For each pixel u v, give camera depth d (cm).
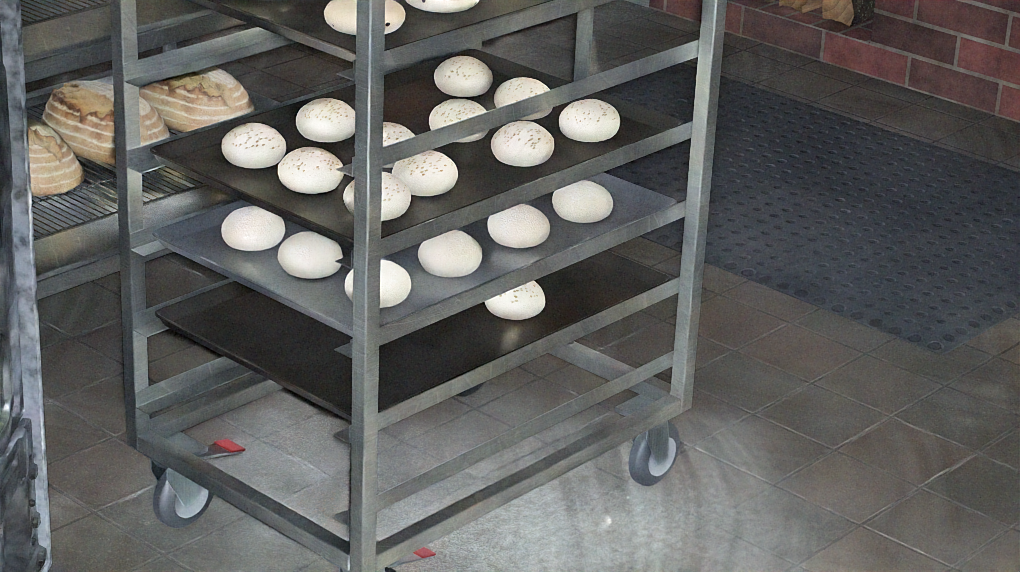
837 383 350.5
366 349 256.2
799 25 492.7
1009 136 453.4
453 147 288.0
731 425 336.5
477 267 279.7
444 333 290.1
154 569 294.0
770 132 447.4
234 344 284.8
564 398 342.3
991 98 463.8
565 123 290.7
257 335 287.4
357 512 266.1
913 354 360.9
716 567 299.8
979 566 302.8
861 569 300.9
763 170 428.6
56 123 352.8
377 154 246.7
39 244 326.7
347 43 253.8
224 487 284.1
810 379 351.4
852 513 314.2
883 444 333.0
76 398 336.2
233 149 277.0
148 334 287.0
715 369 353.2
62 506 307.6
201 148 284.1
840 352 360.5
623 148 285.0
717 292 379.6
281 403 337.3
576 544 303.8
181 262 382.2
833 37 487.3
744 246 395.2
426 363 282.1
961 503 318.0
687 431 334.2
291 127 292.2
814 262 390.1
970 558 304.6
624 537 305.9
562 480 319.4
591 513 311.4
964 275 387.5
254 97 386.1
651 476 316.6
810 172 428.6
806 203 414.4
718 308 373.8
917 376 353.8
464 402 339.8
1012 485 323.3
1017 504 318.4
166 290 371.8
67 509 307.0
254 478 316.5
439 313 267.9
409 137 280.7
